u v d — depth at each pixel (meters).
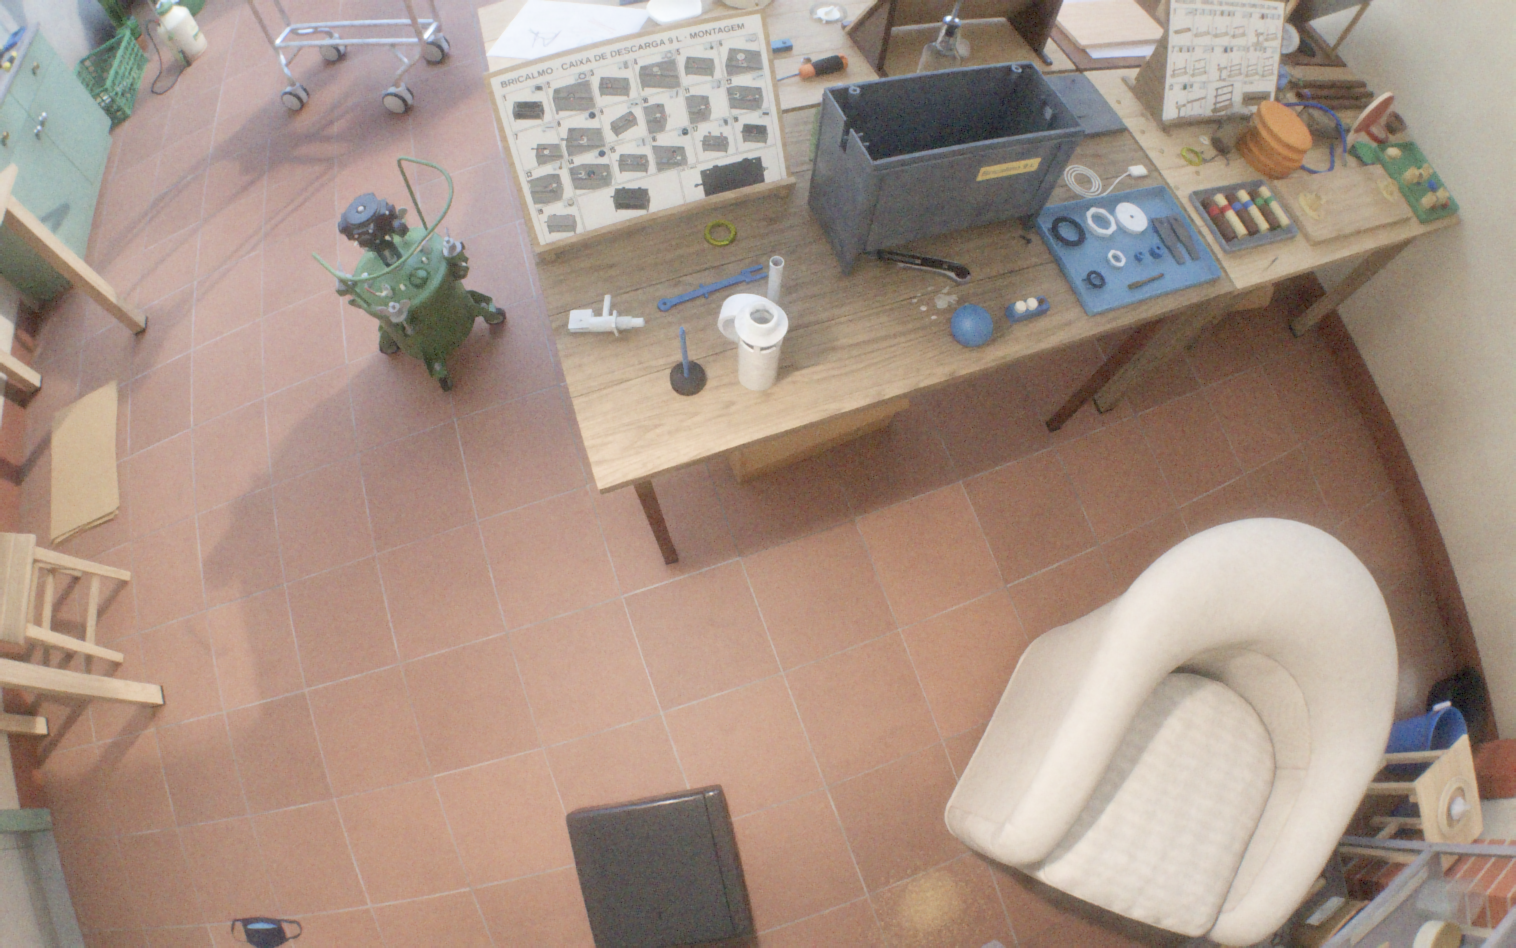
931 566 1.820
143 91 2.476
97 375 1.954
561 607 1.765
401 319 1.601
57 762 1.501
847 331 1.129
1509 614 1.450
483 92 2.350
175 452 1.867
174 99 2.432
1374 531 1.869
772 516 1.855
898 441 1.930
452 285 1.745
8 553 1.286
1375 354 1.879
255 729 1.612
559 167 1.079
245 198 2.201
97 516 1.768
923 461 1.913
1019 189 1.070
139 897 1.393
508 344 2.001
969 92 1.044
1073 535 1.853
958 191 1.028
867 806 1.619
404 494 1.848
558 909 1.511
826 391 1.094
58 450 1.837
